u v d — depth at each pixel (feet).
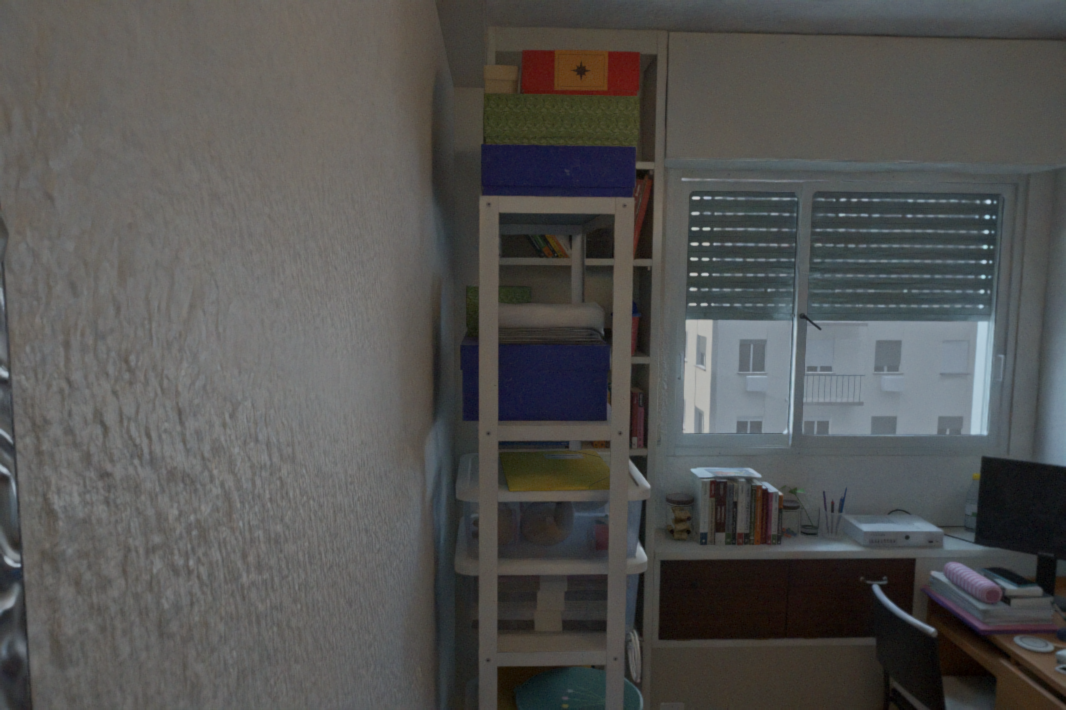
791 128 8.571
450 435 7.984
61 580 0.790
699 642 9.172
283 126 1.617
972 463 9.905
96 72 0.856
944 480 9.913
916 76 8.569
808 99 8.545
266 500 1.504
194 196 1.138
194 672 1.143
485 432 5.362
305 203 1.808
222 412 1.258
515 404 5.512
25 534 0.729
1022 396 9.838
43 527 0.758
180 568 1.091
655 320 8.736
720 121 8.529
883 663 8.712
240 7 1.341
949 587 8.615
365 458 2.669
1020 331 9.745
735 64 8.470
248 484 1.393
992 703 8.404
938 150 8.668
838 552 9.085
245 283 1.373
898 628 8.242
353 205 2.426
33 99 0.739
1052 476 8.545
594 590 5.858
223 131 1.259
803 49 8.485
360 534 2.573
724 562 9.079
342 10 2.241
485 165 5.183
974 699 8.493
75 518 0.816
